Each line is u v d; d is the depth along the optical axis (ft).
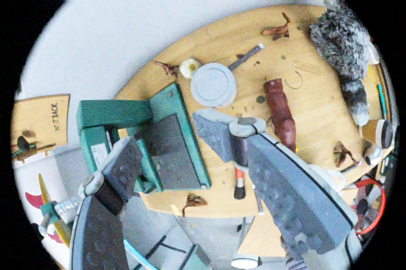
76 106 0.876
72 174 2.006
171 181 1.014
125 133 1.301
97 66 0.621
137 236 3.296
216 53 0.743
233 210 0.947
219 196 0.968
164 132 0.930
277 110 0.530
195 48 0.788
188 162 0.899
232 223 4.461
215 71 0.603
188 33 0.773
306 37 0.439
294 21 0.428
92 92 0.896
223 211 0.988
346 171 0.461
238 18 0.600
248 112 0.759
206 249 5.712
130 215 3.542
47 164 1.152
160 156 0.999
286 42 0.529
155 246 3.696
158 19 0.507
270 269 3.537
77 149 2.408
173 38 0.781
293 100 0.623
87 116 0.430
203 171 0.894
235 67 0.707
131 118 0.745
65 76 0.407
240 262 2.408
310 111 0.584
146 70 1.003
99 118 0.506
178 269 3.860
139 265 2.394
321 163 0.595
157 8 0.403
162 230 4.589
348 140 0.453
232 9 0.544
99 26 0.292
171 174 0.994
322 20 0.204
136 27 0.492
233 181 0.893
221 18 0.649
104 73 0.767
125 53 0.697
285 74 0.604
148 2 0.324
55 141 1.020
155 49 0.839
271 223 1.228
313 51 0.454
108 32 0.389
